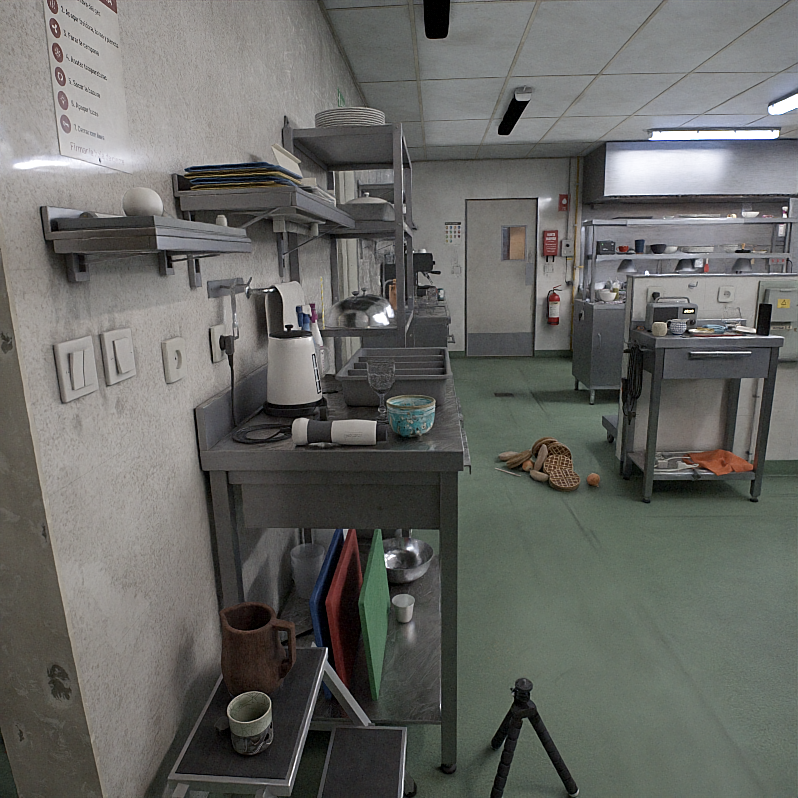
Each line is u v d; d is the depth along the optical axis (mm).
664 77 3957
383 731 1362
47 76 789
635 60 3606
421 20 2958
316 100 2649
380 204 2127
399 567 2204
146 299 1079
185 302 1250
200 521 1321
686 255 5008
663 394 3380
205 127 1357
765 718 1630
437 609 1932
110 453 954
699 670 1840
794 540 2659
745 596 2235
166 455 1157
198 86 1313
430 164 7284
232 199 1184
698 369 2941
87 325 892
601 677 1829
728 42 3280
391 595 2021
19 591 820
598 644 1989
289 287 1848
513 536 2793
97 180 916
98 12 906
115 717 950
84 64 873
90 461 897
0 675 859
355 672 1640
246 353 1657
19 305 741
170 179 1176
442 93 4309
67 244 787
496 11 2861
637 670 1853
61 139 821
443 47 3354
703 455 3258
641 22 3003
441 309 4936
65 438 836
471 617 2165
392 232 2921
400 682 1596
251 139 1703
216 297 1430
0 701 871
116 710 954
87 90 882
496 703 1734
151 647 1081
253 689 1130
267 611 1196
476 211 7435
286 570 2074
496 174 7263
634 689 1770
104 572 930
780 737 1560
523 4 2781
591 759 1522
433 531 2866
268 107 1877
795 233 5109
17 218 736
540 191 7277
